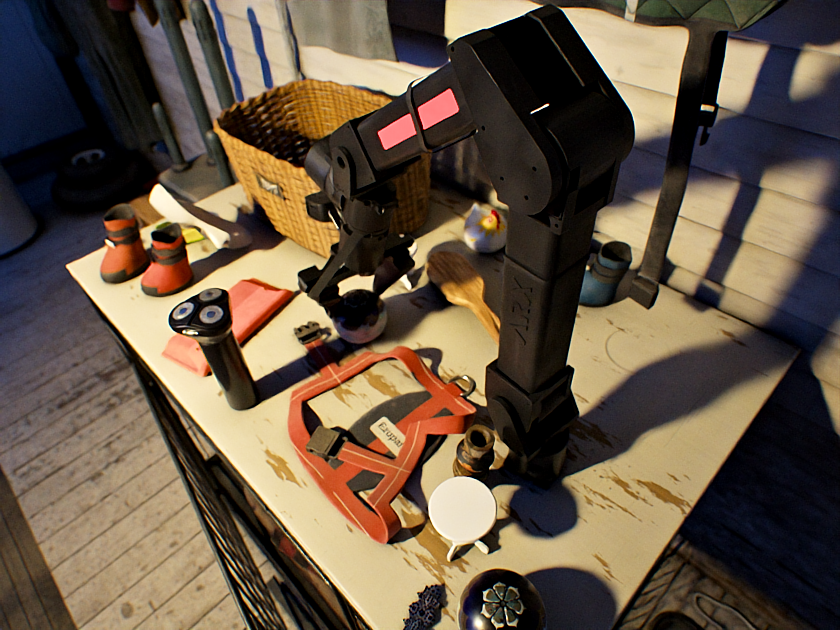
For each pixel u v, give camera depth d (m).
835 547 0.849
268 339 0.785
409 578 0.537
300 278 0.654
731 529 0.999
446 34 0.869
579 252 0.416
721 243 0.727
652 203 0.763
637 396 0.672
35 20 2.095
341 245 0.663
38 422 1.523
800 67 0.566
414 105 0.432
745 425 0.634
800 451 0.803
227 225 0.972
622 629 1.065
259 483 0.622
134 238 0.887
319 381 0.716
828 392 0.729
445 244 0.917
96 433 1.483
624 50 0.684
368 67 1.054
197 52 1.542
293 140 1.067
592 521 0.565
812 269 0.663
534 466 0.573
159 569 1.208
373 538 0.564
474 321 0.783
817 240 0.638
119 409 1.537
